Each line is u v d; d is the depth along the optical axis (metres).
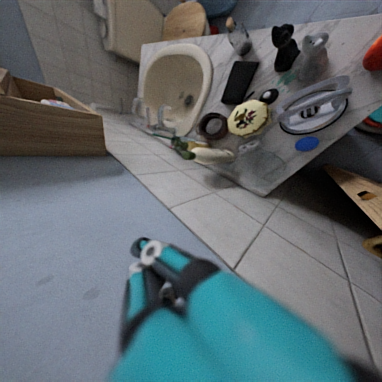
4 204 0.157
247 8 0.900
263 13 0.854
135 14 0.838
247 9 0.902
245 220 0.261
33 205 0.166
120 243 0.155
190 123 0.536
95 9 0.763
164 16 0.992
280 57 0.273
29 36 0.772
